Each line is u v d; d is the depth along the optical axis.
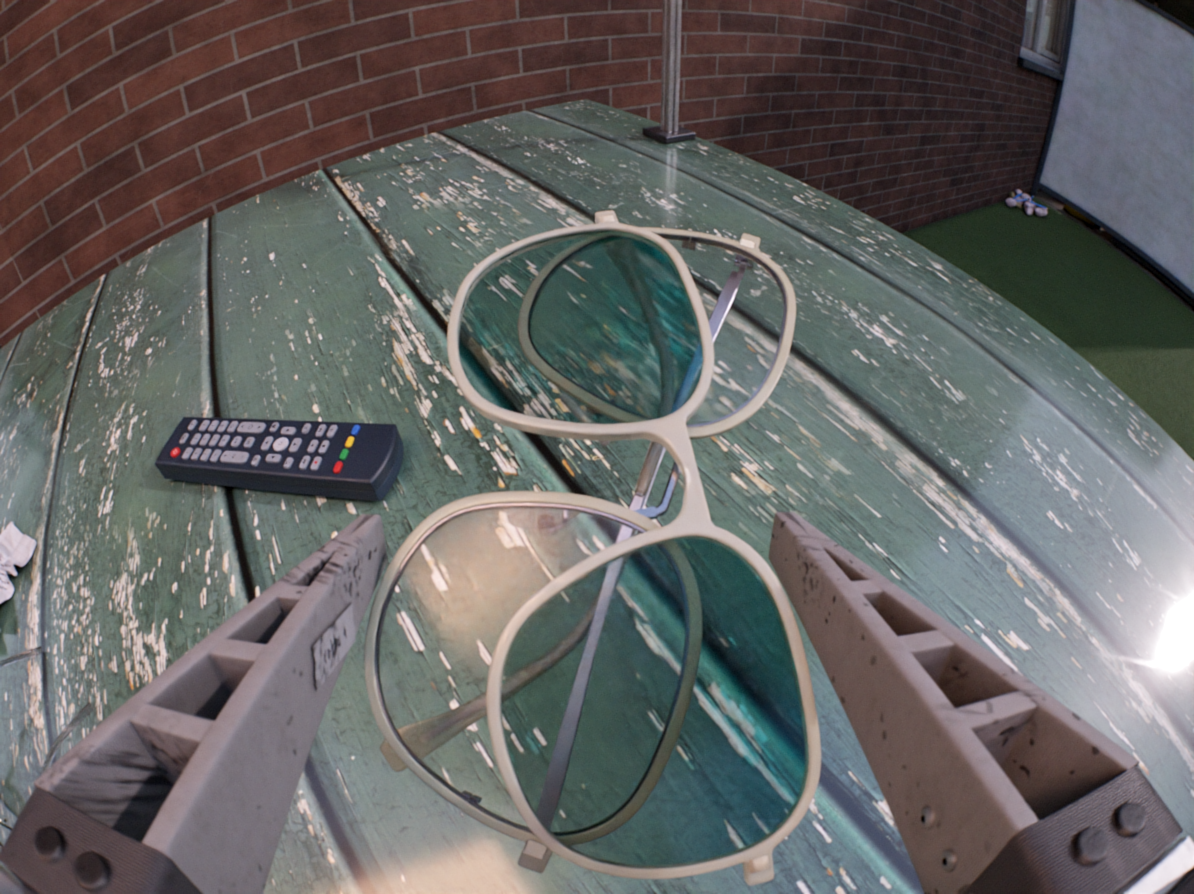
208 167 0.773
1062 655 0.256
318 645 0.069
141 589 0.296
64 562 0.303
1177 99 1.533
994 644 0.269
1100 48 1.853
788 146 1.561
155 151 0.682
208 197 0.809
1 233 0.525
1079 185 2.609
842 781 0.230
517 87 1.031
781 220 0.605
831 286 0.510
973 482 0.349
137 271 0.633
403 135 0.971
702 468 0.363
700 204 0.628
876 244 0.577
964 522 0.327
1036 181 2.897
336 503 0.347
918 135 1.880
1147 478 0.343
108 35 0.468
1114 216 2.467
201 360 0.461
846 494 0.346
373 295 0.511
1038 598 0.285
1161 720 0.208
